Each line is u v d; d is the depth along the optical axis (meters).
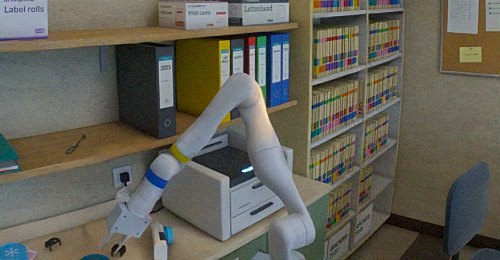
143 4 1.568
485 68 2.259
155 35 1.268
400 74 2.672
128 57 1.397
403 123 2.665
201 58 1.537
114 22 1.473
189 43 1.588
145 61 1.318
